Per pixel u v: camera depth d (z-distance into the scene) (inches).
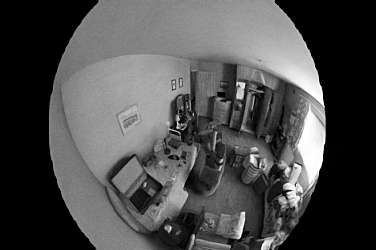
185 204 60.66
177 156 74.70
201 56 84.85
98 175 29.73
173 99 97.37
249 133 131.91
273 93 89.74
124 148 50.24
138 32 17.57
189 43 40.00
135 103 53.93
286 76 36.21
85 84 18.51
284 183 28.05
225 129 144.85
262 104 105.81
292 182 22.45
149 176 58.33
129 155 54.80
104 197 21.59
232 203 55.69
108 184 36.21
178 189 55.88
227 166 88.48
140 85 54.24
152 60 57.25
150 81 61.88
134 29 14.72
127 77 42.91
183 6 9.65
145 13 9.46
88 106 23.28
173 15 13.14
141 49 36.76
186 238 36.77
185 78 112.91
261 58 35.05
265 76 82.41
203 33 25.55
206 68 142.67
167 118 93.78
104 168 34.80
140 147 64.69
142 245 12.19
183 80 109.15
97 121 30.06
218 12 10.57
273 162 76.02
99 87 27.42
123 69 38.44
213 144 69.35
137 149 61.87
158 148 78.22
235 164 84.79
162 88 76.87
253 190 59.09
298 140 36.32
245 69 95.33
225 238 25.30
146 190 49.75
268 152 91.78
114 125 41.38
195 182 71.62
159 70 67.46
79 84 14.73
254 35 14.70
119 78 37.92
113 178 35.70
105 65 26.57
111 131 39.76
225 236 26.01
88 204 6.32
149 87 62.54
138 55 44.59
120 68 36.31
